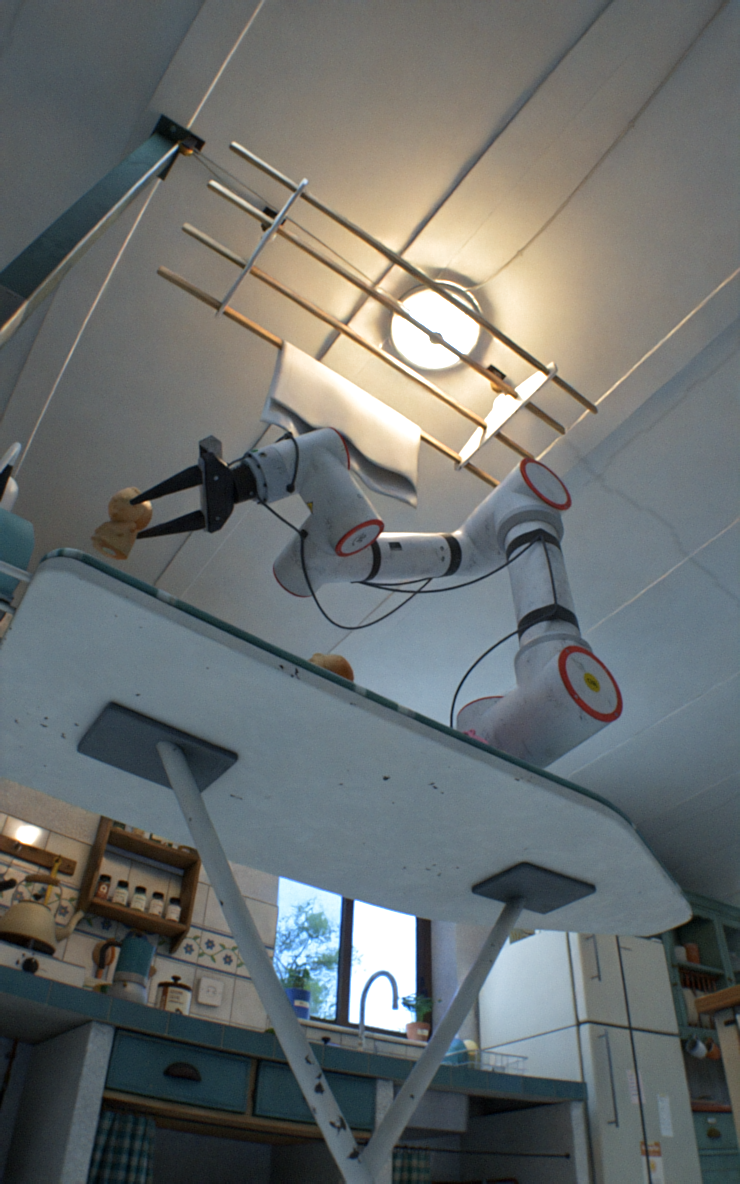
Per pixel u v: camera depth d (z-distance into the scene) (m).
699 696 3.073
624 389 2.076
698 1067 3.569
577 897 0.978
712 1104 2.809
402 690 3.081
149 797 0.829
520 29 1.455
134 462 2.309
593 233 1.775
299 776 0.782
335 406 1.715
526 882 0.941
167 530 1.008
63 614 0.615
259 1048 1.795
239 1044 1.771
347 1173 0.570
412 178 1.700
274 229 1.550
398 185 1.713
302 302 1.713
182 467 2.320
